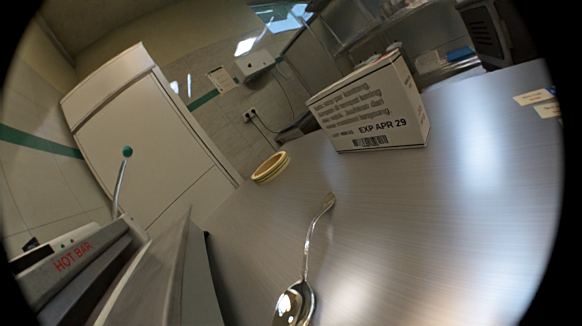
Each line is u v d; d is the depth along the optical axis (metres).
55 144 0.304
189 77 1.339
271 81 1.778
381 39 1.019
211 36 1.453
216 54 1.478
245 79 1.509
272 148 1.714
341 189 0.155
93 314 0.053
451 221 0.056
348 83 0.135
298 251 0.123
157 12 1.125
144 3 0.919
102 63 0.875
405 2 0.596
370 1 0.834
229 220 0.287
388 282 0.060
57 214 0.207
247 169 1.566
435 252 0.053
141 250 0.207
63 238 0.099
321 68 1.657
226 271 0.157
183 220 0.175
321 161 0.241
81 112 0.461
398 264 0.064
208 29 1.436
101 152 0.530
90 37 0.702
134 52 0.607
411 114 0.105
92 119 0.501
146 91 0.658
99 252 0.114
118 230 0.180
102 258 0.118
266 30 1.814
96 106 0.511
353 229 0.106
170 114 0.723
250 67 1.477
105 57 0.884
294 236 0.143
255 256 0.152
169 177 0.706
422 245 0.061
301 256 0.117
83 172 0.454
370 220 0.102
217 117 1.460
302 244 0.128
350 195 0.138
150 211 0.642
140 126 0.643
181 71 1.299
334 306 0.068
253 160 1.603
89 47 0.759
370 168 0.148
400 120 0.117
